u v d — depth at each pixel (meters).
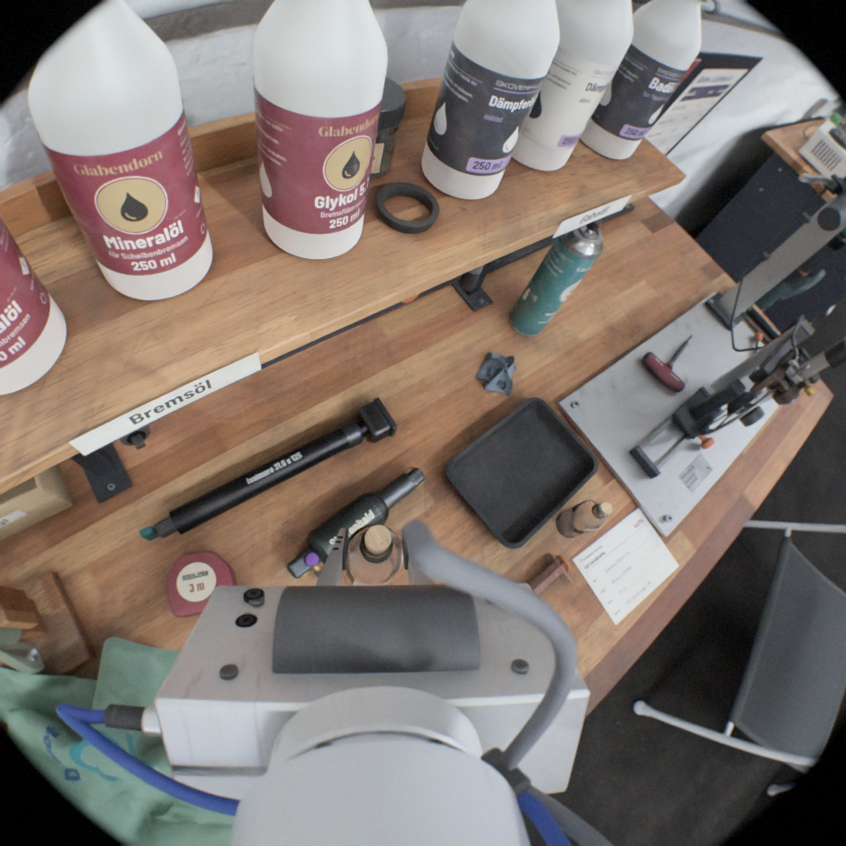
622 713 1.329
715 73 0.619
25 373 0.197
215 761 0.130
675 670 1.422
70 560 0.485
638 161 0.418
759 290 0.824
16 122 0.280
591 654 0.573
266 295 0.259
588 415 0.719
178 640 0.480
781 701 1.196
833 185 0.573
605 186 0.383
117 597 0.482
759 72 1.065
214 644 0.151
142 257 0.209
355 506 0.545
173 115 0.170
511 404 0.710
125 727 0.135
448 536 0.599
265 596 0.181
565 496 0.636
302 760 0.100
